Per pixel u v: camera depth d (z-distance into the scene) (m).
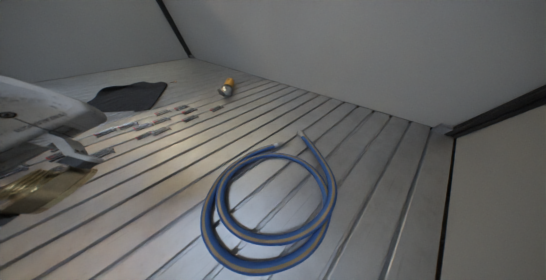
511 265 0.137
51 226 0.218
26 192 0.100
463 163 0.281
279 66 0.596
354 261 0.184
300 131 0.360
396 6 0.282
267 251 0.193
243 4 0.491
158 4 0.800
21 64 0.648
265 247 0.196
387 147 0.341
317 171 0.276
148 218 0.226
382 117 0.439
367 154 0.324
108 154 0.327
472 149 0.292
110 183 0.274
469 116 0.333
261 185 0.274
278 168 0.297
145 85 0.622
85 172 0.124
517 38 0.228
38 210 0.103
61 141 0.117
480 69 0.273
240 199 0.248
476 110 0.318
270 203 0.242
